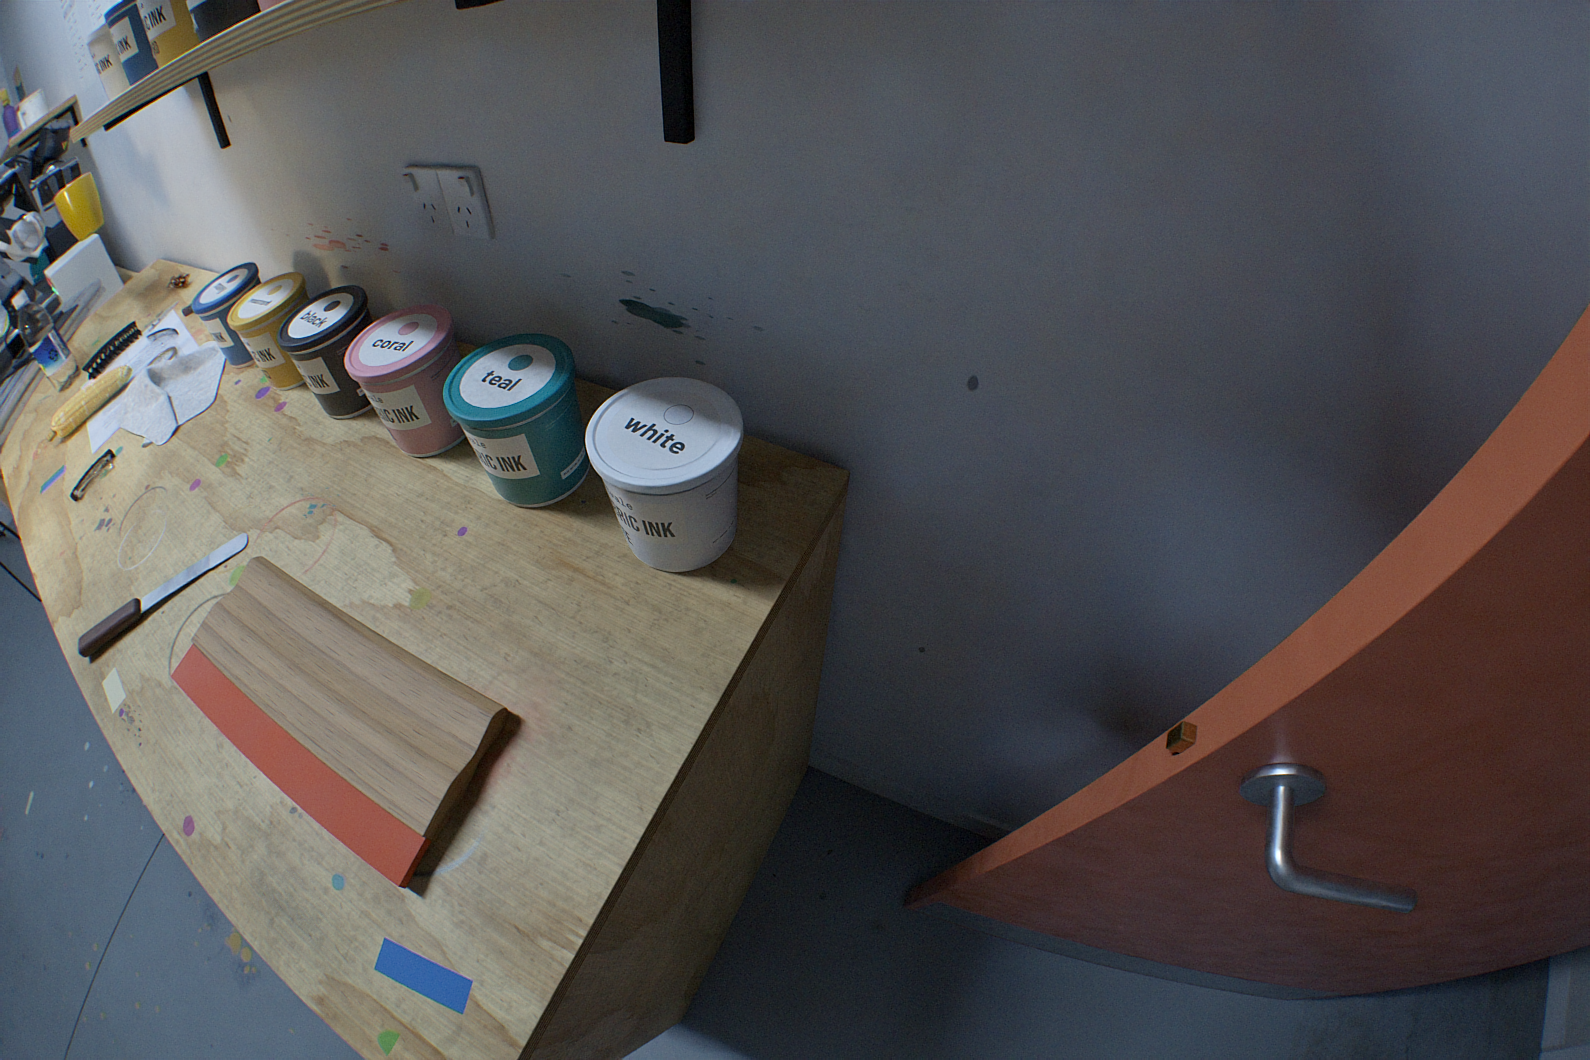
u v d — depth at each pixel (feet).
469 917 1.046
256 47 0.634
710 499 1.396
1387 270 0.836
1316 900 1.427
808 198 1.287
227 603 1.318
